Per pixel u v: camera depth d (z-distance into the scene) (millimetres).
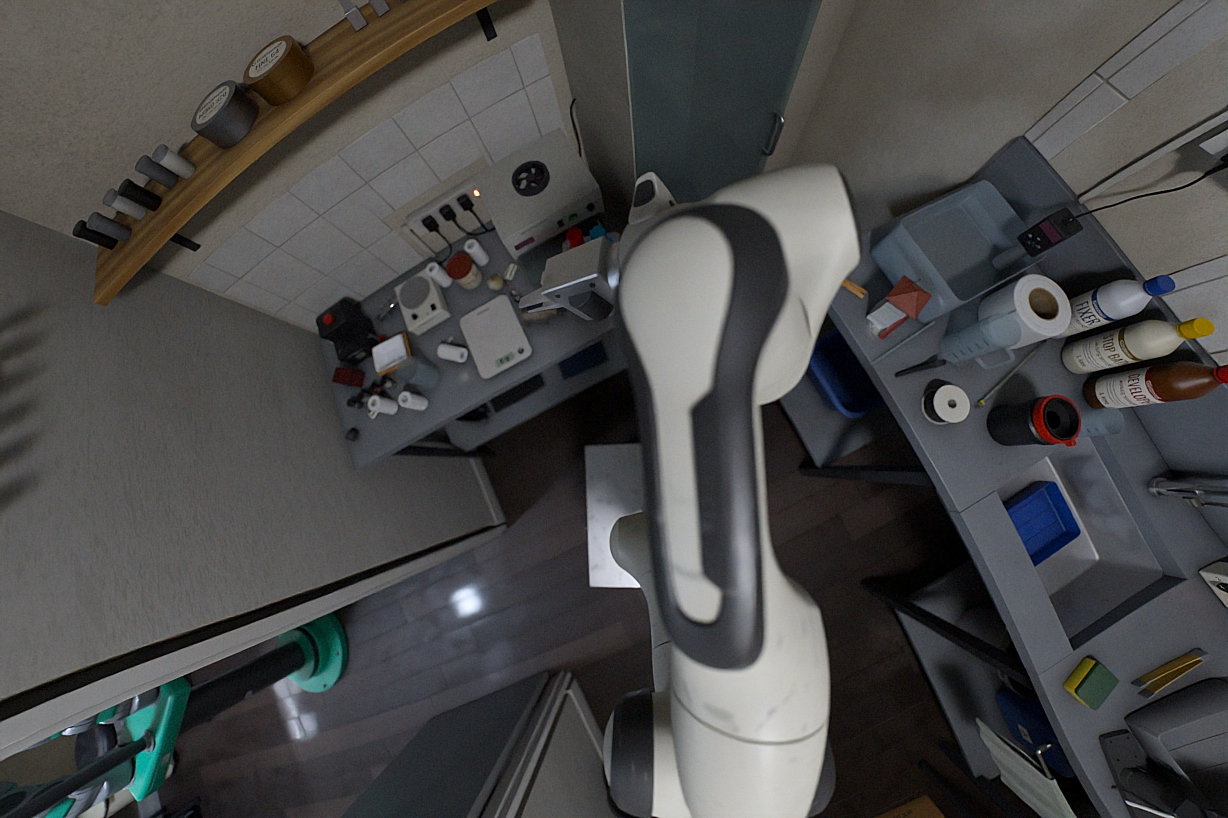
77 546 381
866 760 1348
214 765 1855
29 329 407
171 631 448
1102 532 725
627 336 180
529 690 1490
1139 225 524
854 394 1390
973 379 728
